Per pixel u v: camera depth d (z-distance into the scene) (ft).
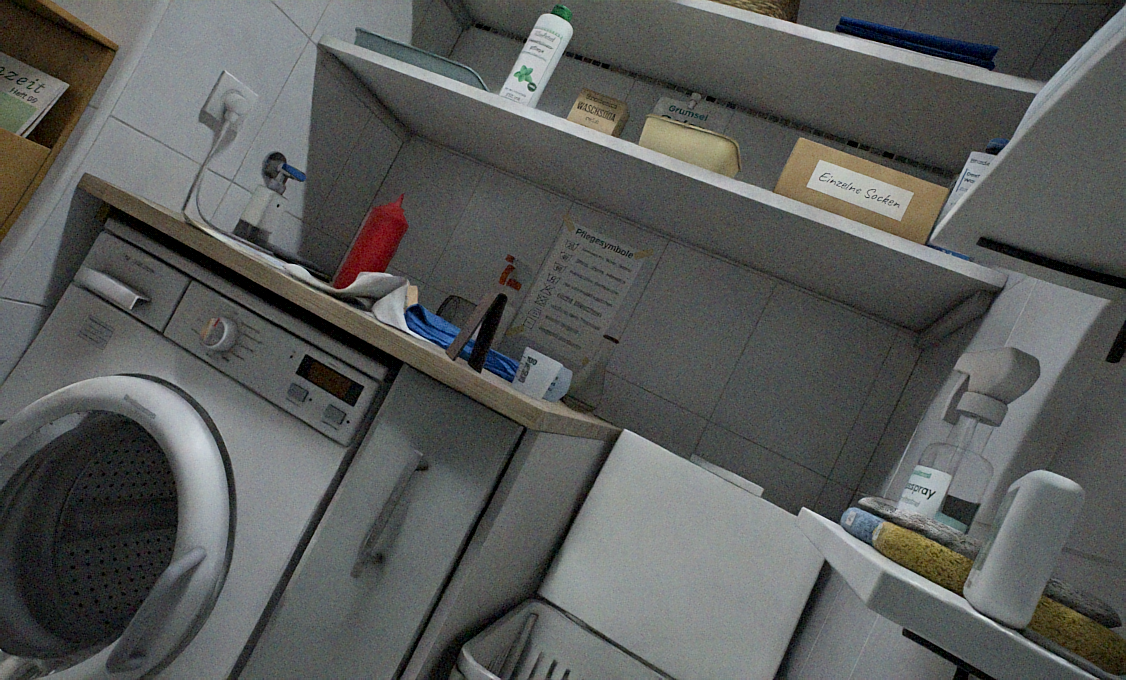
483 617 3.154
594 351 4.708
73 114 3.378
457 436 2.682
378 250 4.236
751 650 3.474
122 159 3.554
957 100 3.617
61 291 3.583
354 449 2.928
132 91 3.461
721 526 3.724
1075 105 1.235
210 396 3.111
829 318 4.331
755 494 3.767
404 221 4.306
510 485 2.658
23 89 3.345
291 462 2.928
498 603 3.303
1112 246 1.609
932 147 4.133
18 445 3.182
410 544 2.647
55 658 2.949
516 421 2.550
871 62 3.646
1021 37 4.354
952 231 1.874
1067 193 1.479
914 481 1.751
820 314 4.351
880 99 3.921
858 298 4.061
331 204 5.067
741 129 4.737
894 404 4.130
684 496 3.814
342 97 4.708
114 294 3.259
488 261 5.078
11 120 3.294
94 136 3.399
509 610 3.603
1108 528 1.403
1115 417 1.570
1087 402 1.716
